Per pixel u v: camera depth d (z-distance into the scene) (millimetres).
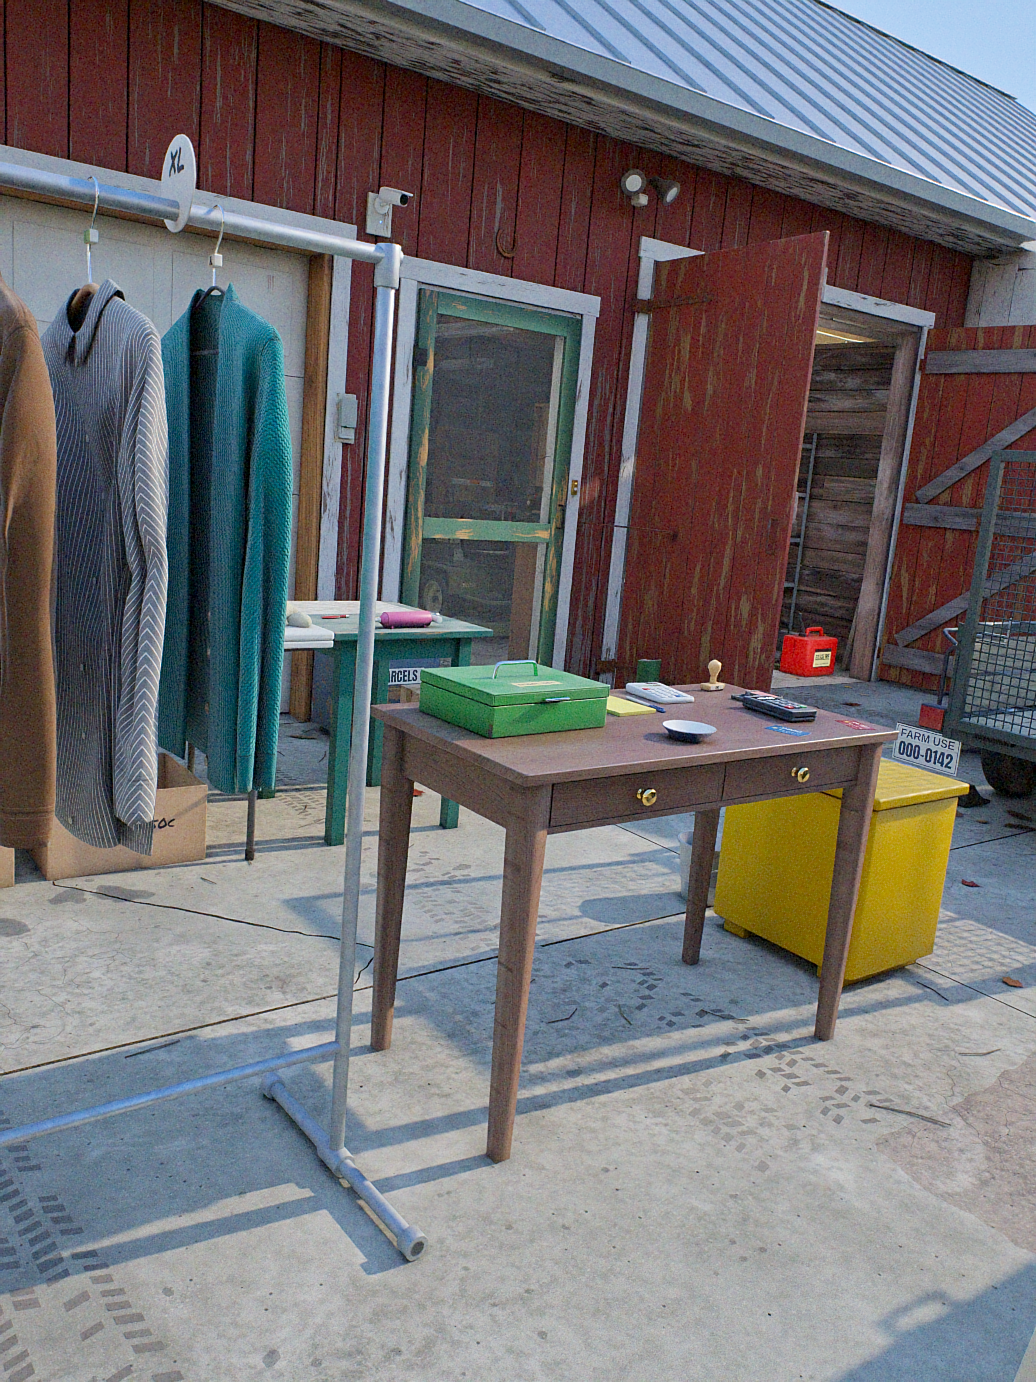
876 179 6178
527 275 5537
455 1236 1850
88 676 1535
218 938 2889
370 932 3005
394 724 2212
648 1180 2042
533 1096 2283
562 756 2006
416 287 5168
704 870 2921
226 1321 1631
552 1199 1965
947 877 3856
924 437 7478
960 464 7280
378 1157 2041
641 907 3345
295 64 4654
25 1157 1958
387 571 5376
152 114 4365
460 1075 2338
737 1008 2748
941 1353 1688
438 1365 1584
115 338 1366
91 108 4233
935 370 7369
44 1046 2315
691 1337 1676
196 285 4749
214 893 3177
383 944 2350
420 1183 1978
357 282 5011
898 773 3043
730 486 5497
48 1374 1514
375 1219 1875
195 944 2844
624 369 6021
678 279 5794
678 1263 1832
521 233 5468
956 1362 1673
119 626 1413
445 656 3776
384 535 5348
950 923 3432
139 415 1305
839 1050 2583
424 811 4088
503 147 5315
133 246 4569
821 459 8772
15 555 1256
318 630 3348
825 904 2910
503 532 5721
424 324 5215
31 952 2725
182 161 1484
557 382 5905
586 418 5911
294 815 3918
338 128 4829
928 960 3138
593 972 2878
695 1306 1740
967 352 7200
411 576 5446
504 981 1992
